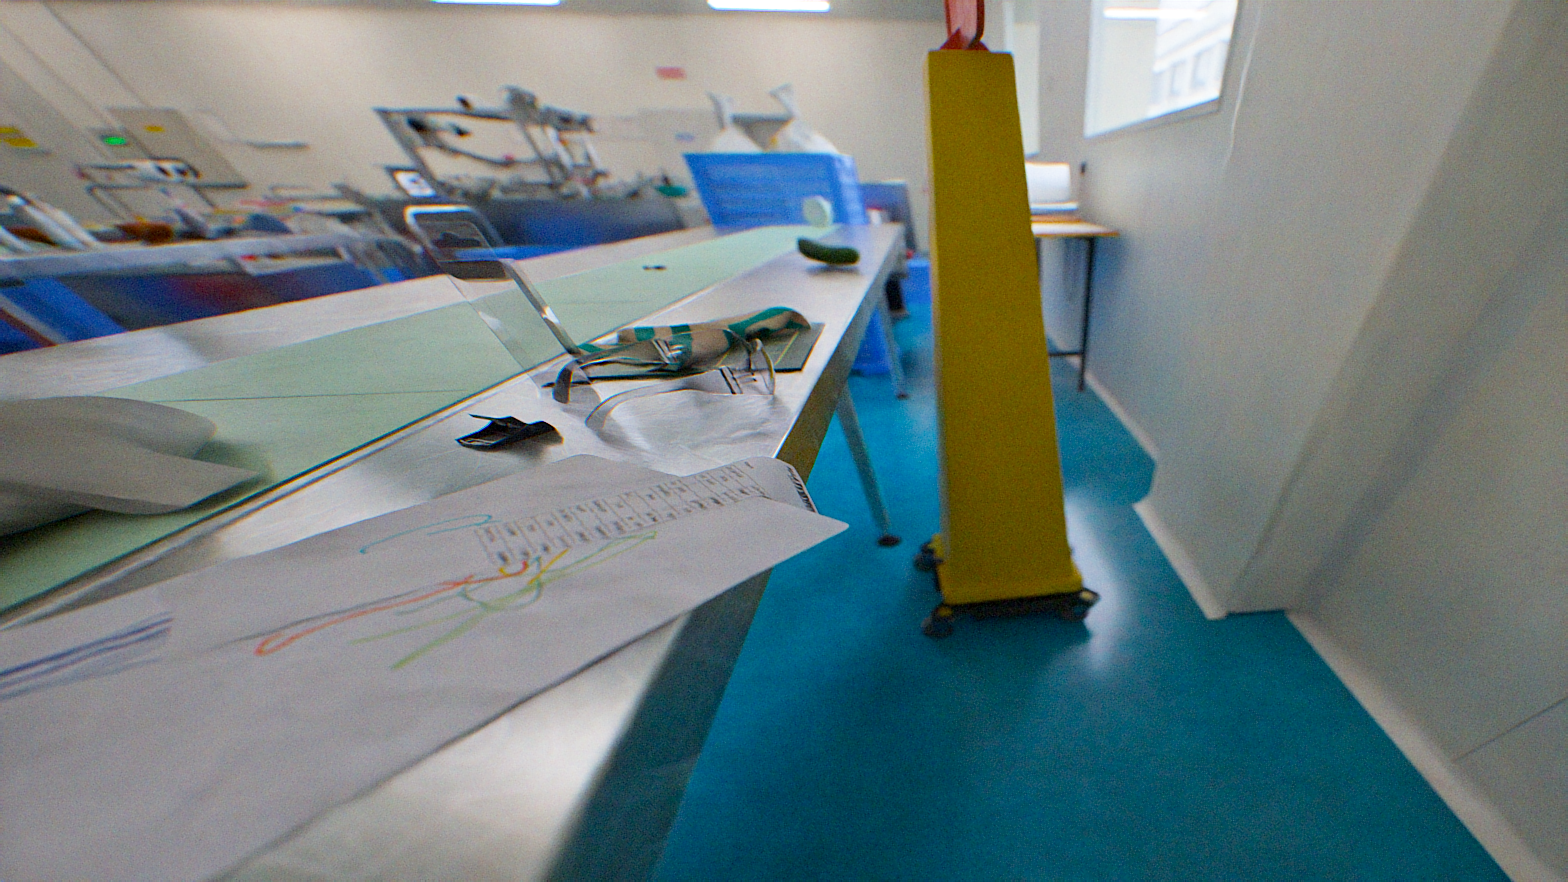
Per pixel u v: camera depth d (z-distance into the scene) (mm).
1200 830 846
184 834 133
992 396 830
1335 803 882
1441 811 870
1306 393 858
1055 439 906
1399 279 670
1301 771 931
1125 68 2254
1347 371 773
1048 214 2504
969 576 1112
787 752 967
